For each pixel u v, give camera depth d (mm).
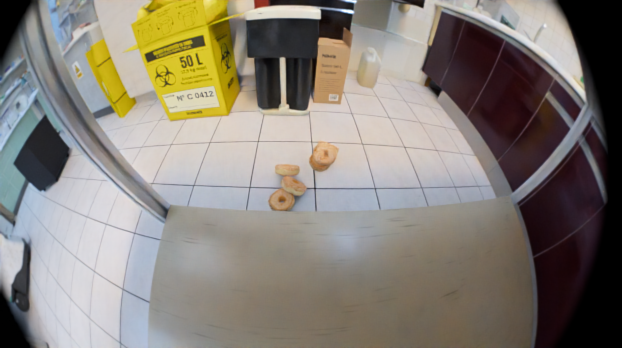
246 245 323
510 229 295
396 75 1323
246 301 261
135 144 824
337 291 274
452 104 988
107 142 180
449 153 808
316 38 574
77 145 132
